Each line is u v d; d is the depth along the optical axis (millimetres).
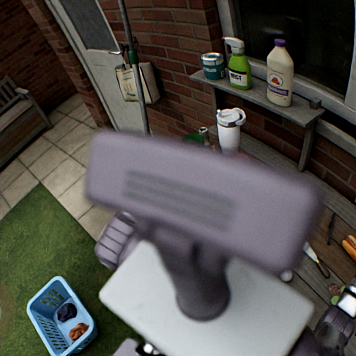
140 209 193
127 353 430
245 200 146
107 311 1998
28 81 2655
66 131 2869
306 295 797
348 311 544
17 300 2341
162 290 399
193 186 162
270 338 329
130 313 407
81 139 2708
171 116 1429
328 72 1217
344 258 772
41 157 2866
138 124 2013
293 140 851
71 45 1517
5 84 2489
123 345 436
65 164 2658
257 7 797
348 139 598
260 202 141
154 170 174
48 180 2673
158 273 409
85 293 2106
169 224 184
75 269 2203
